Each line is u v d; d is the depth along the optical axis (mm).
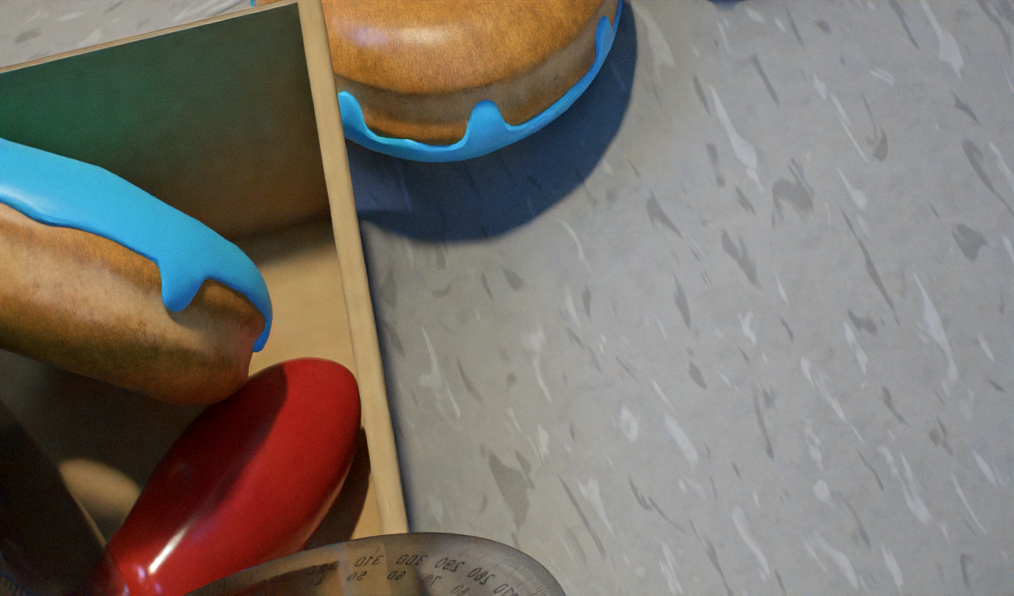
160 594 639
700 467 681
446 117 693
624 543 673
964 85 727
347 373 675
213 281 620
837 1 743
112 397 700
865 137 722
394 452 603
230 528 644
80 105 674
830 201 714
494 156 728
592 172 723
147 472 689
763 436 683
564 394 693
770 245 709
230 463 648
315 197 715
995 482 673
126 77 671
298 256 716
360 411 676
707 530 673
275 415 655
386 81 688
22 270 600
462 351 701
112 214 605
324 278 713
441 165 728
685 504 676
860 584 663
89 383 703
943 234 707
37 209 600
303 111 692
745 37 740
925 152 719
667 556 670
